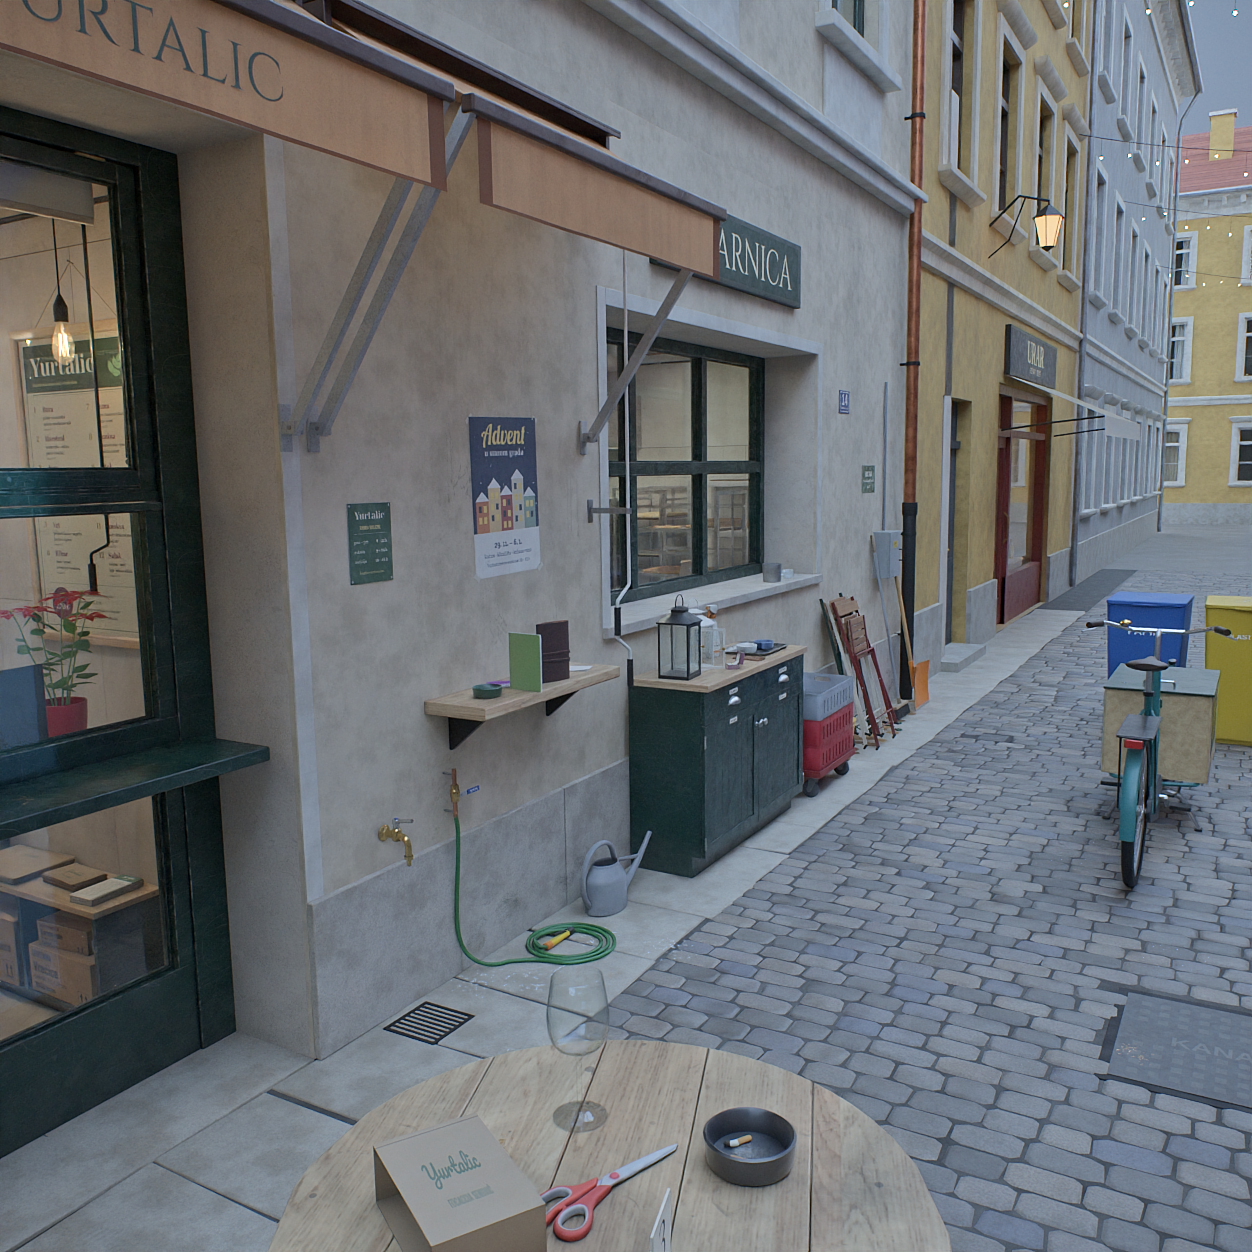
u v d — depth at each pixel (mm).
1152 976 4001
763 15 5969
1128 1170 2894
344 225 3407
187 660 3428
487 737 4196
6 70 2595
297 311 3264
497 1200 1108
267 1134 3107
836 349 7253
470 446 4002
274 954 3536
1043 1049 3514
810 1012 3761
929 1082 3326
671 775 4990
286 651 3330
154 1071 3423
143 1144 3062
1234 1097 3219
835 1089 3306
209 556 3449
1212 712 5397
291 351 3244
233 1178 2915
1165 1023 3651
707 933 4421
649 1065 1482
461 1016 3769
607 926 4493
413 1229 1166
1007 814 5875
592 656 4822
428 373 3784
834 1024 3692
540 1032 3655
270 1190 2864
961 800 6112
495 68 4002
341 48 2468
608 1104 1393
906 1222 1167
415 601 3794
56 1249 2654
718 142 5590
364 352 3201
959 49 9744
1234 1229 2665
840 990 3917
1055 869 5070
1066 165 14869
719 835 5089
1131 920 4480
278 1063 3475
